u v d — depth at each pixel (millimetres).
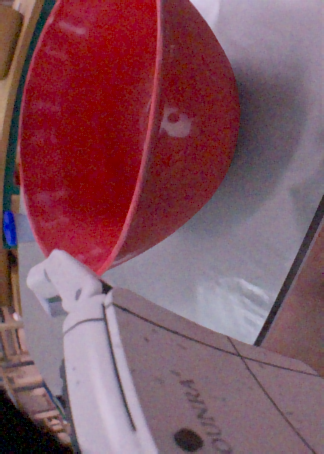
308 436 51
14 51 747
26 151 312
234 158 328
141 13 328
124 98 393
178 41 189
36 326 688
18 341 3709
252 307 301
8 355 1659
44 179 317
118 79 383
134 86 393
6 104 731
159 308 67
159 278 374
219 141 244
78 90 361
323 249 1126
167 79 177
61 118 351
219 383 54
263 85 319
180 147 195
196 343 64
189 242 351
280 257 291
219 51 256
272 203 301
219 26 359
